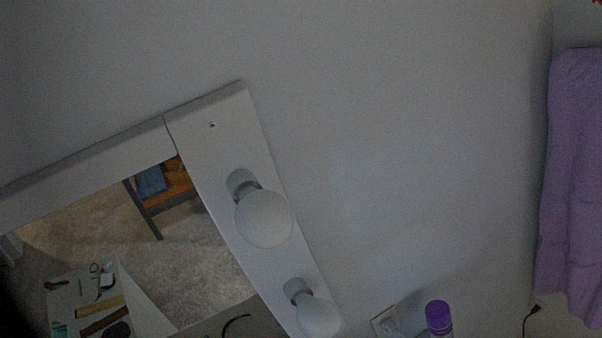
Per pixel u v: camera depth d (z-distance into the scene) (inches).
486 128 34.79
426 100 29.31
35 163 13.29
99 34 14.86
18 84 12.31
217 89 19.50
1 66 11.55
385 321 33.14
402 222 31.30
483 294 44.72
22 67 12.37
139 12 15.98
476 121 33.64
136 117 16.85
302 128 23.42
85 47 14.49
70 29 13.82
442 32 28.55
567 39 36.44
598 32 33.67
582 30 34.87
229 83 19.87
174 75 17.81
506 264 45.82
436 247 35.28
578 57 32.46
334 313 21.65
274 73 21.43
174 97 18.04
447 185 33.58
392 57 26.36
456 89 31.02
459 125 32.39
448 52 29.44
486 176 36.93
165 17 16.89
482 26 31.01
